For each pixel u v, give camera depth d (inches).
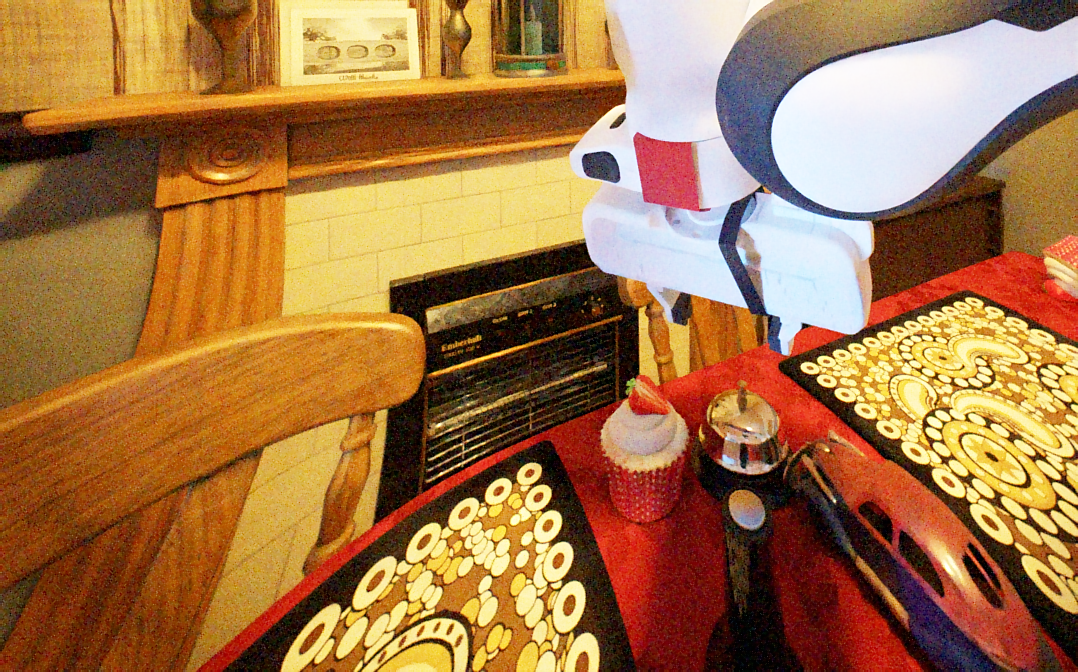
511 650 14.23
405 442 41.15
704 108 12.22
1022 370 23.11
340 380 20.10
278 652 15.33
